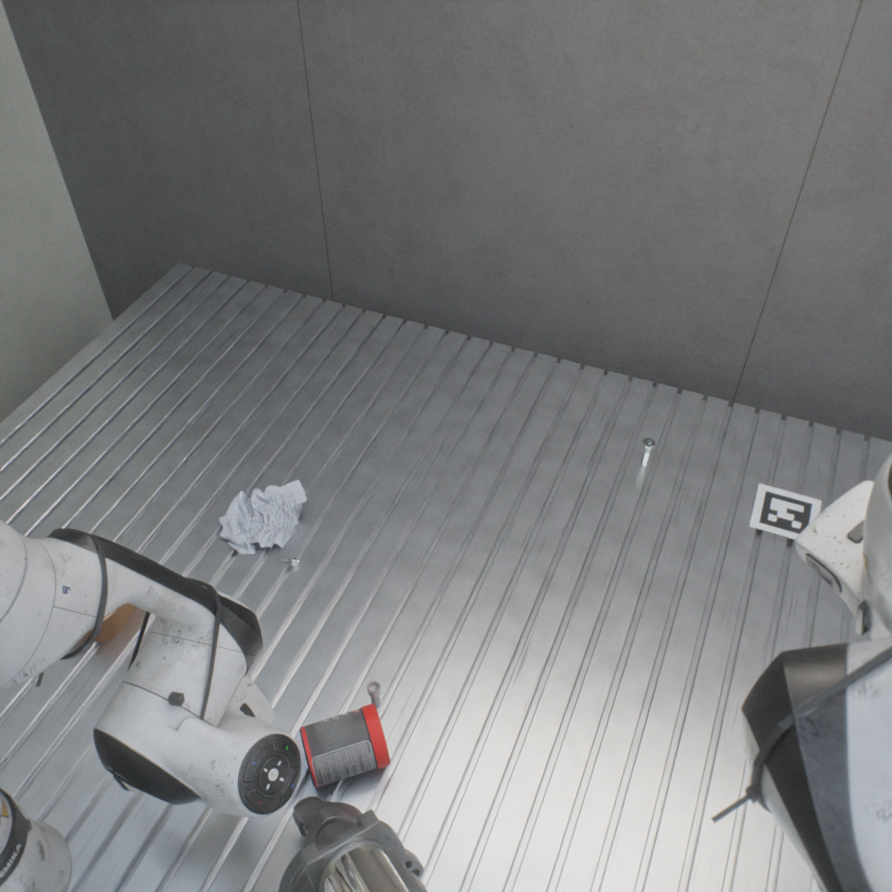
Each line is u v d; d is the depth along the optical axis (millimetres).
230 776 737
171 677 754
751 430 1490
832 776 370
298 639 1199
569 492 1381
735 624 1207
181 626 769
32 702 1137
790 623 1207
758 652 1176
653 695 1134
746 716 415
